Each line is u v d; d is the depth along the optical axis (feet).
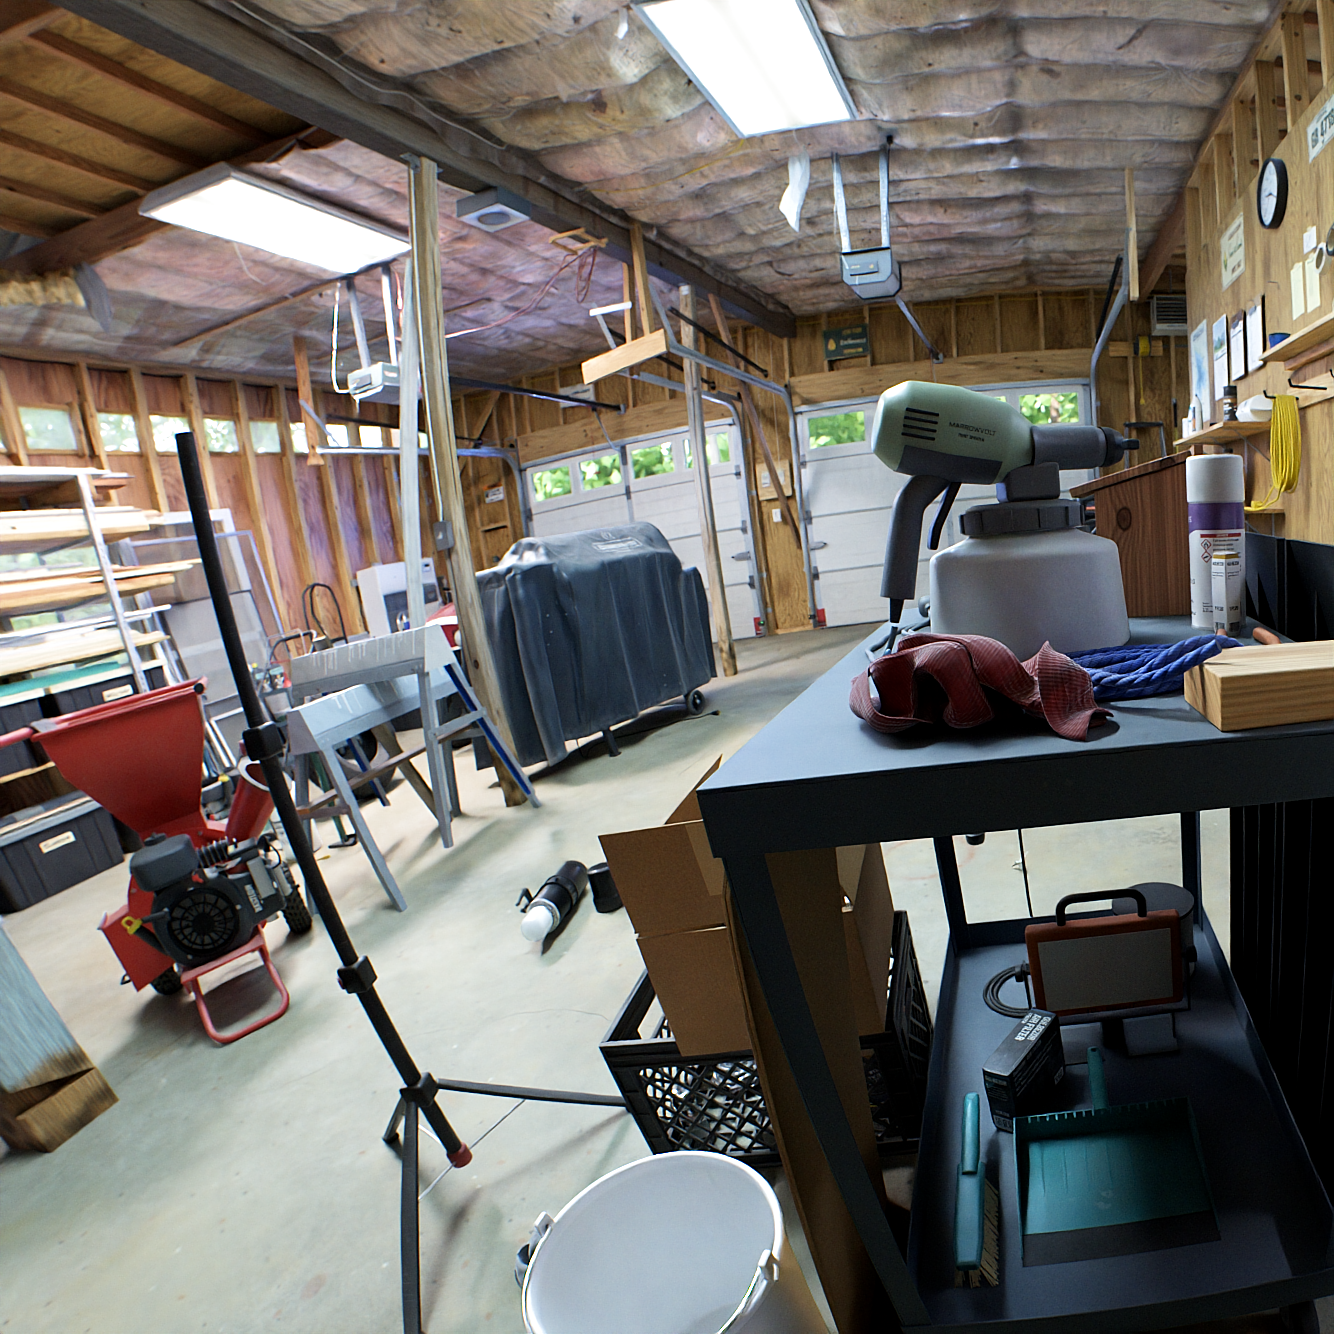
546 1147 3.479
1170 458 2.953
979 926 4.825
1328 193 7.003
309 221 6.340
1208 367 13.286
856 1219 1.989
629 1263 2.385
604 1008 4.801
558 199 8.365
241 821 4.379
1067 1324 2.300
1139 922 3.660
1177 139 10.964
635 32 5.680
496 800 9.280
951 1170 3.123
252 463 10.769
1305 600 2.939
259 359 10.633
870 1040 3.441
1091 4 6.846
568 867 6.320
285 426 11.579
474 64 5.106
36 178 3.761
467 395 17.838
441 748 8.680
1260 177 8.562
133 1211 2.242
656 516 20.402
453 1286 2.498
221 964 3.844
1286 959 3.533
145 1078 3.207
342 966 2.504
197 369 8.889
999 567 2.291
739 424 19.788
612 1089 4.013
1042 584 2.323
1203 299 12.952
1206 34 7.699
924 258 16.677
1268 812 3.731
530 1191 3.158
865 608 22.706
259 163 5.258
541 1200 3.117
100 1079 2.835
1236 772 1.654
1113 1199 2.961
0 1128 2.237
